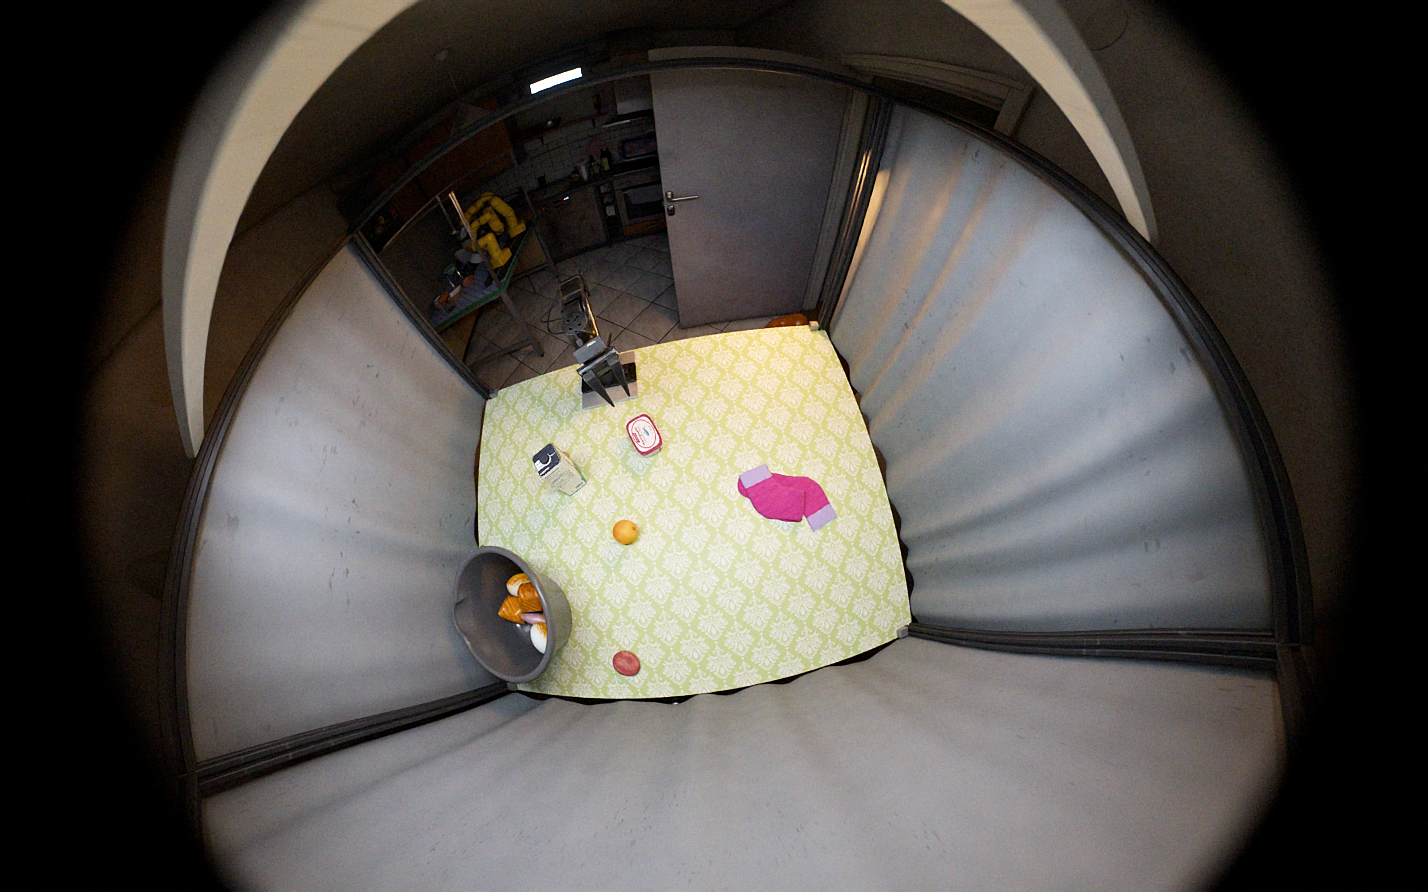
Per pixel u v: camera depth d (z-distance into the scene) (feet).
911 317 2.072
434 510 2.203
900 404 2.497
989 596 1.523
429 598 1.776
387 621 1.116
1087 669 0.356
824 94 1.630
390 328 1.405
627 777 1.056
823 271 6.004
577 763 1.133
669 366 3.436
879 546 2.842
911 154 0.973
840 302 3.142
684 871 0.315
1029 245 0.608
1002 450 1.392
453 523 2.504
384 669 0.825
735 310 6.741
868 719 1.307
